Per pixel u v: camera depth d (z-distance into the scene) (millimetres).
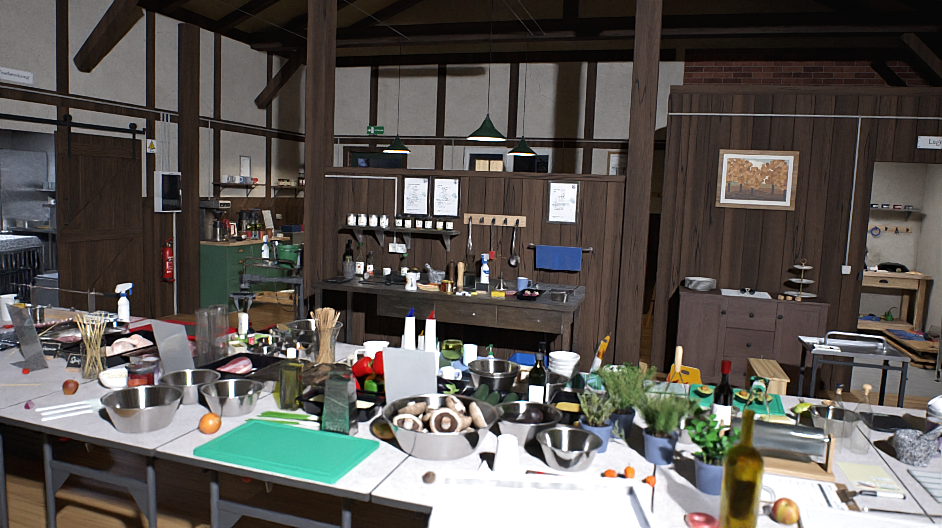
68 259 6264
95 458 3669
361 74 10062
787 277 5669
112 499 3206
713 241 5826
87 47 6059
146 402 2403
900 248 8081
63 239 6174
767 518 1803
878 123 5338
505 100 9425
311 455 2074
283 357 3317
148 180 7237
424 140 9853
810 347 4065
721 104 5695
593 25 7416
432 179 5139
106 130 6633
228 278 7843
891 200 8061
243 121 8782
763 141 5622
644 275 4697
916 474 2107
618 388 2371
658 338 6044
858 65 8037
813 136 5498
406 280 4696
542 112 9282
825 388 5658
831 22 6683
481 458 2158
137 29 6909
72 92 6206
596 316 4867
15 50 5604
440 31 7965
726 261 5809
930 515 1819
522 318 4409
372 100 10045
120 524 2974
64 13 6038
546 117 9272
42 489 3259
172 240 7673
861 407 2840
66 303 6275
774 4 8246
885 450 2335
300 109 10098
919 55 6501
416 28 8054
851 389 5705
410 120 9893
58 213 6119
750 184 5675
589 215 4810
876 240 8157
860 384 5877
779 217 5642
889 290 8165
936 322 7297
